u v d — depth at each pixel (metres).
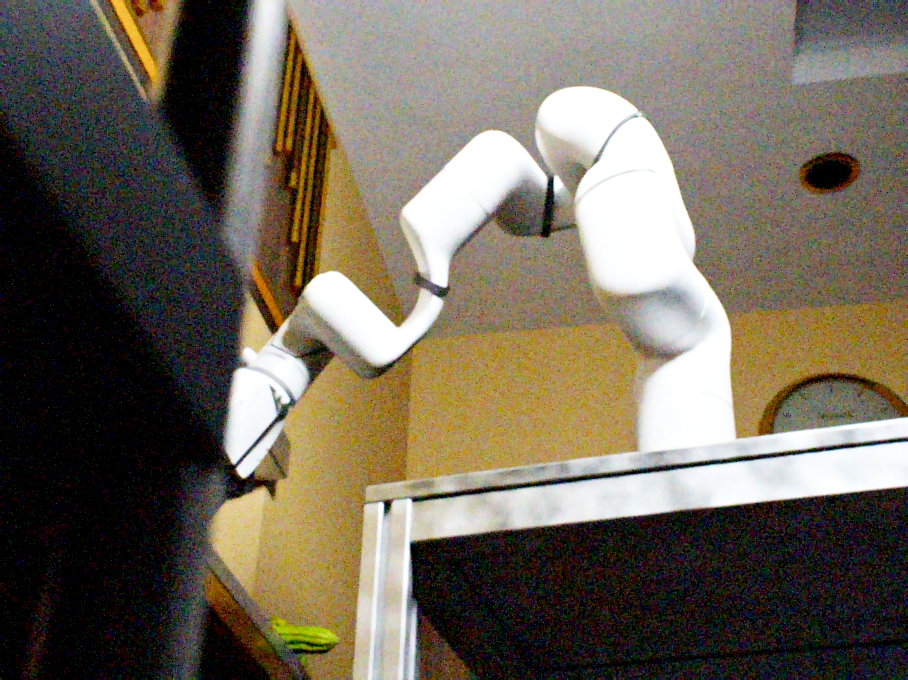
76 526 0.208
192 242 0.215
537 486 1.028
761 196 3.121
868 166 3.028
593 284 1.271
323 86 2.848
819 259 3.319
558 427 3.420
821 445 0.968
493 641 1.228
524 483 1.026
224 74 0.263
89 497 0.211
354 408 2.915
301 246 2.479
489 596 1.210
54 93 0.170
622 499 0.994
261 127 0.265
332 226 2.849
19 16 0.162
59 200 0.168
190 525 0.212
